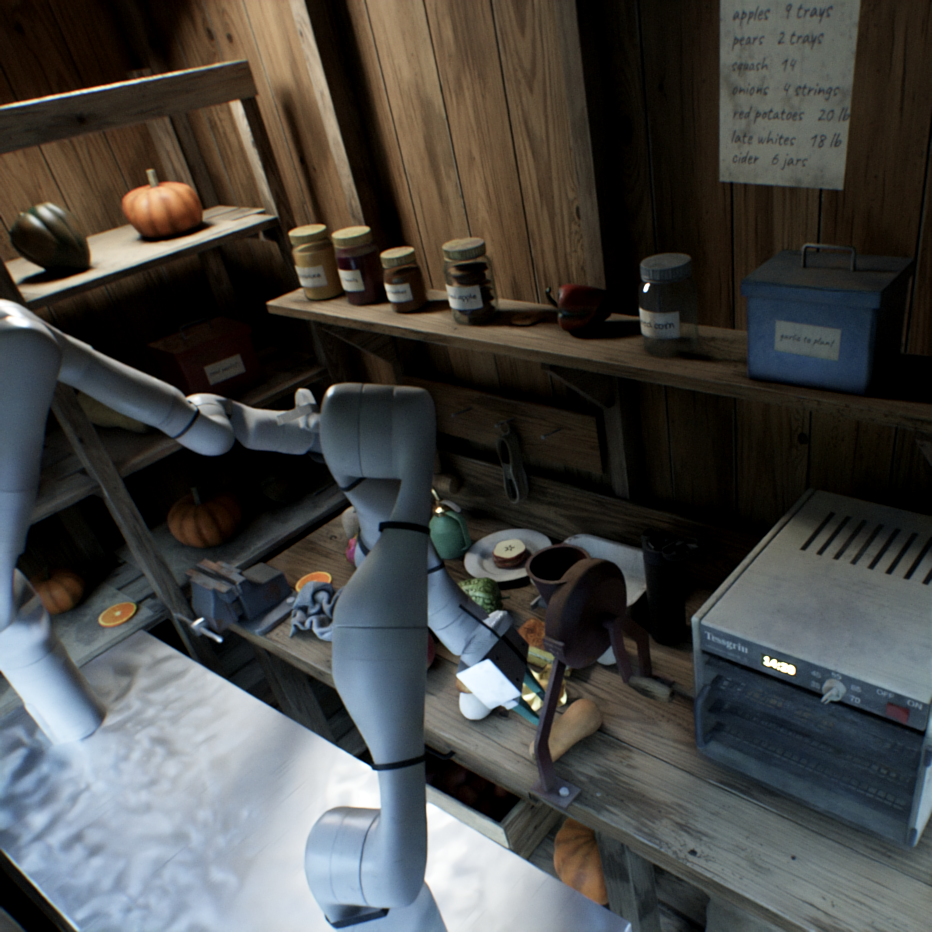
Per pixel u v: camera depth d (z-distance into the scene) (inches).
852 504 49.78
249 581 64.62
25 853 48.39
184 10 66.20
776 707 44.68
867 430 50.93
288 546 98.10
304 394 57.30
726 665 43.14
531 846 75.60
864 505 49.55
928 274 43.75
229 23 64.03
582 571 44.25
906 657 39.07
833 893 42.09
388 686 30.49
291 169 69.17
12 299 54.08
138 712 57.10
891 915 40.80
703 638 43.54
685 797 47.91
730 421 56.73
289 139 67.28
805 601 43.18
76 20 67.02
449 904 42.39
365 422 30.64
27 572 75.83
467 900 42.45
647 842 45.83
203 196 76.55
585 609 44.09
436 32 53.43
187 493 86.08
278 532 76.98
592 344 50.44
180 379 68.97
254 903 43.83
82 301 73.15
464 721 54.92
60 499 60.08
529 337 52.67
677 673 56.14
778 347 41.69
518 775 50.91
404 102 58.16
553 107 51.43
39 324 42.29
